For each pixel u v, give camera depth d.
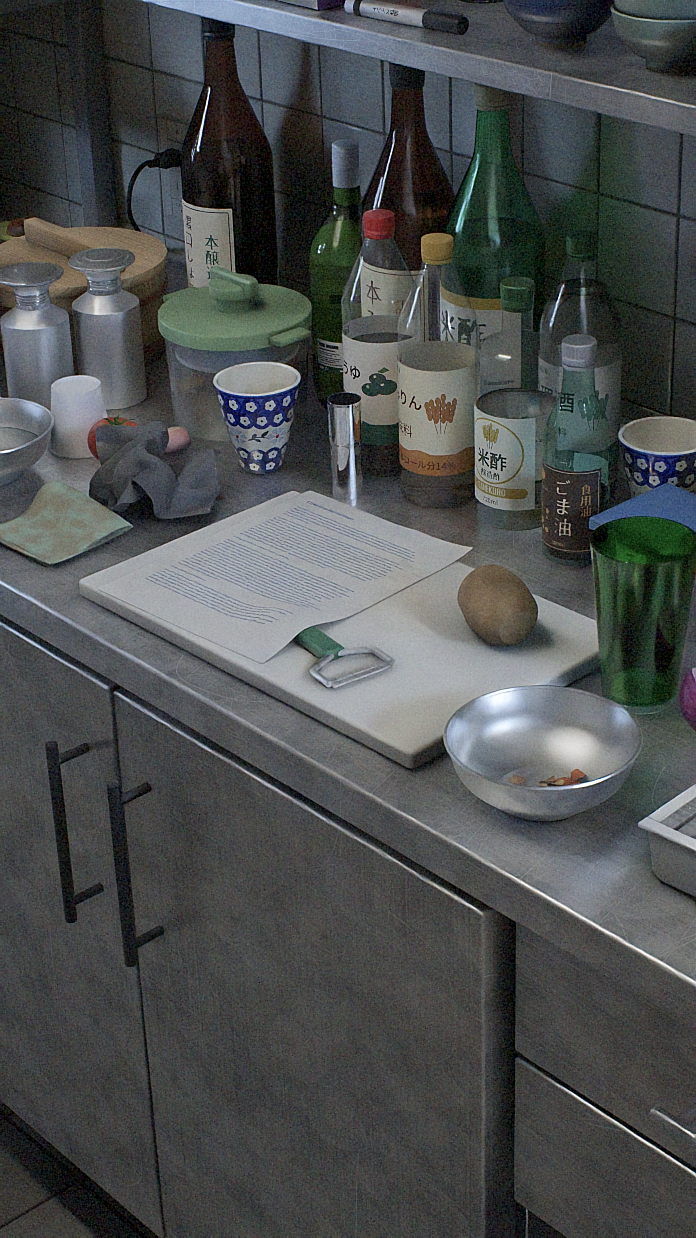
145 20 2.583
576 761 1.726
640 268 2.119
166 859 1.994
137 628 1.965
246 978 1.957
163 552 2.058
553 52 1.832
